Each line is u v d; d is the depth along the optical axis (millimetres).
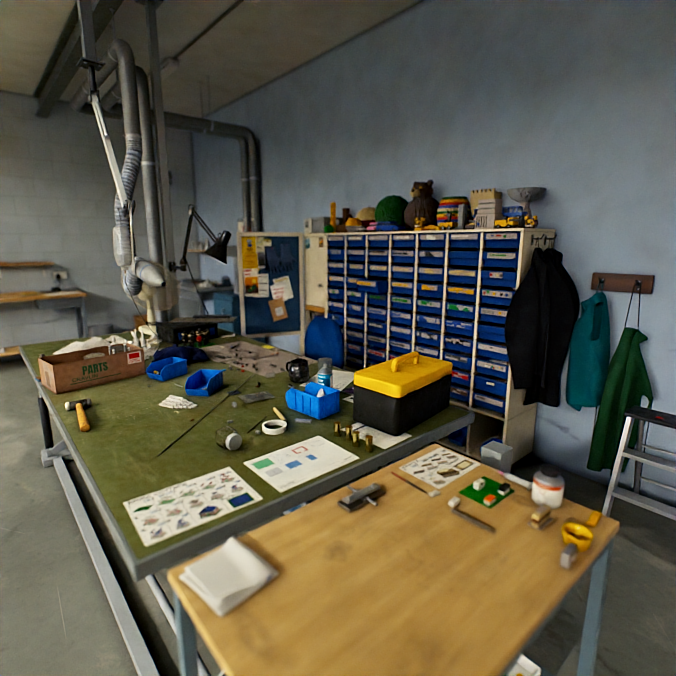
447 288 2854
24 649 1586
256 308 3958
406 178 3493
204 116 6036
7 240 5243
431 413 1665
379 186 3726
